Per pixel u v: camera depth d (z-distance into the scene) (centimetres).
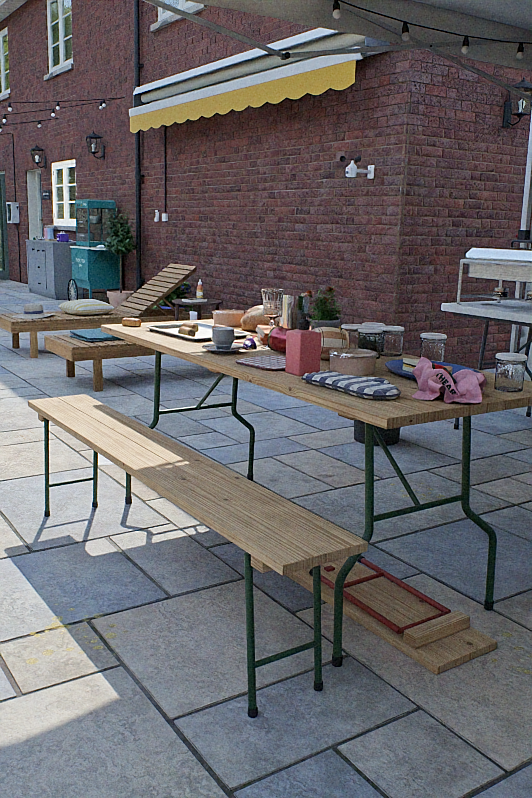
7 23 1369.1
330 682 202.2
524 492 354.0
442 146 590.1
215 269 826.8
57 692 194.6
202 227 841.4
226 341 258.7
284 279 719.0
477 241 632.0
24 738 176.9
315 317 270.0
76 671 204.0
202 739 178.4
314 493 346.5
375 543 293.5
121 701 191.6
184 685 199.1
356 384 200.8
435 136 584.2
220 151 793.7
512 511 329.5
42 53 1226.9
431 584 259.7
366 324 268.8
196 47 814.0
